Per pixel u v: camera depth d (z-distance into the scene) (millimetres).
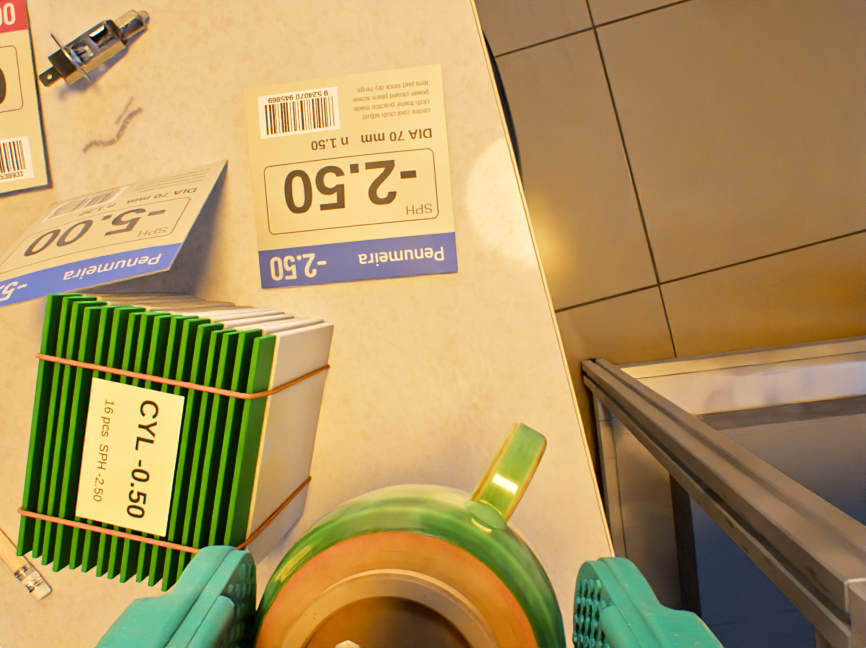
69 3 265
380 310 261
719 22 1028
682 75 1039
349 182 253
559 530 260
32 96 264
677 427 543
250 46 259
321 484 268
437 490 145
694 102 1040
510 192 253
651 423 587
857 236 1030
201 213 266
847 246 1032
